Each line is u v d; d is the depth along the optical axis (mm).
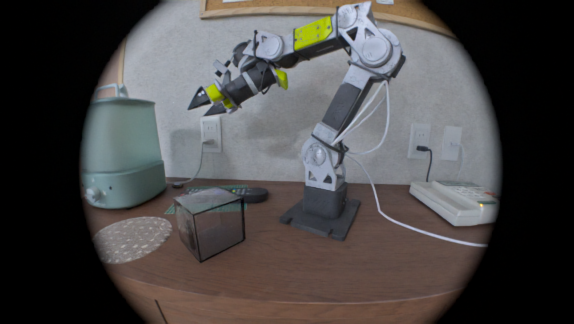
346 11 268
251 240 299
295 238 308
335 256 266
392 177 620
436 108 560
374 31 256
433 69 531
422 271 228
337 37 286
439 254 259
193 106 383
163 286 195
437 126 574
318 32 305
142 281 196
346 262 253
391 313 192
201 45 537
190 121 595
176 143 614
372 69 280
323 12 491
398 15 487
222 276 221
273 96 570
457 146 579
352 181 628
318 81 556
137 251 248
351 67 295
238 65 413
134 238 273
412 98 557
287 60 373
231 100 400
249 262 249
